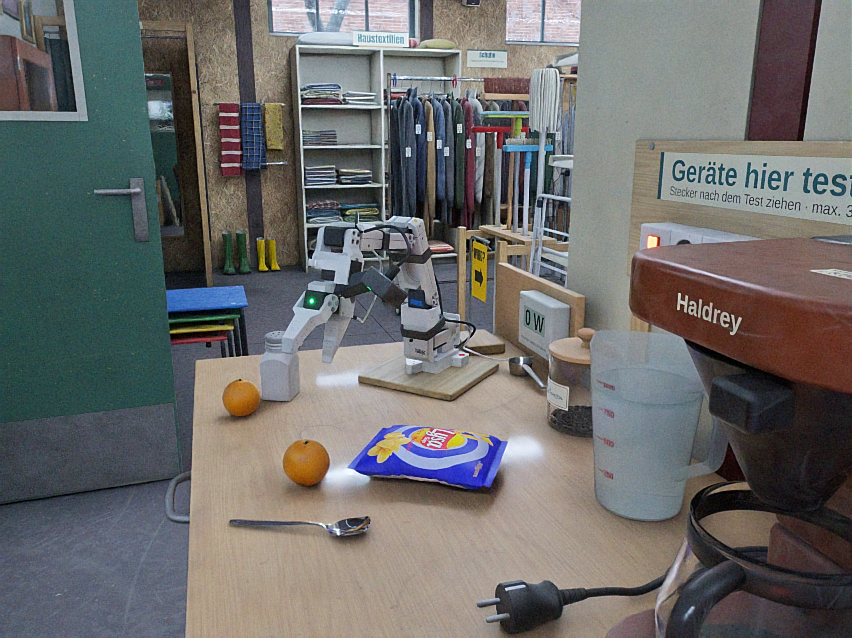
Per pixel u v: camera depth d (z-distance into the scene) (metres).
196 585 0.608
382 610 0.575
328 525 0.688
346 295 0.868
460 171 4.794
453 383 1.062
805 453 0.354
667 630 0.357
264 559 0.644
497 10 6.842
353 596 0.592
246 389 0.951
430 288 1.044
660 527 0.694
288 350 0.817
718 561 0.385
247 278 6.222
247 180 6.530
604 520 0.707
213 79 6.252
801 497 0.375
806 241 0.456
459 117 4.697
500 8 6.846
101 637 1.788
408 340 1.084
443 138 4.696
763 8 0.738
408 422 0.948
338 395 1.047
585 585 0.606
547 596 0.550
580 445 0.876
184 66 6.160
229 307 2.823
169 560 2.105
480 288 1.243
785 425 0.320
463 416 0.967
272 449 0.868
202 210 5.519
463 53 6.844
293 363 1.027
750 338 0.328
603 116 1.043
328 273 0.866
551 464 0.826
